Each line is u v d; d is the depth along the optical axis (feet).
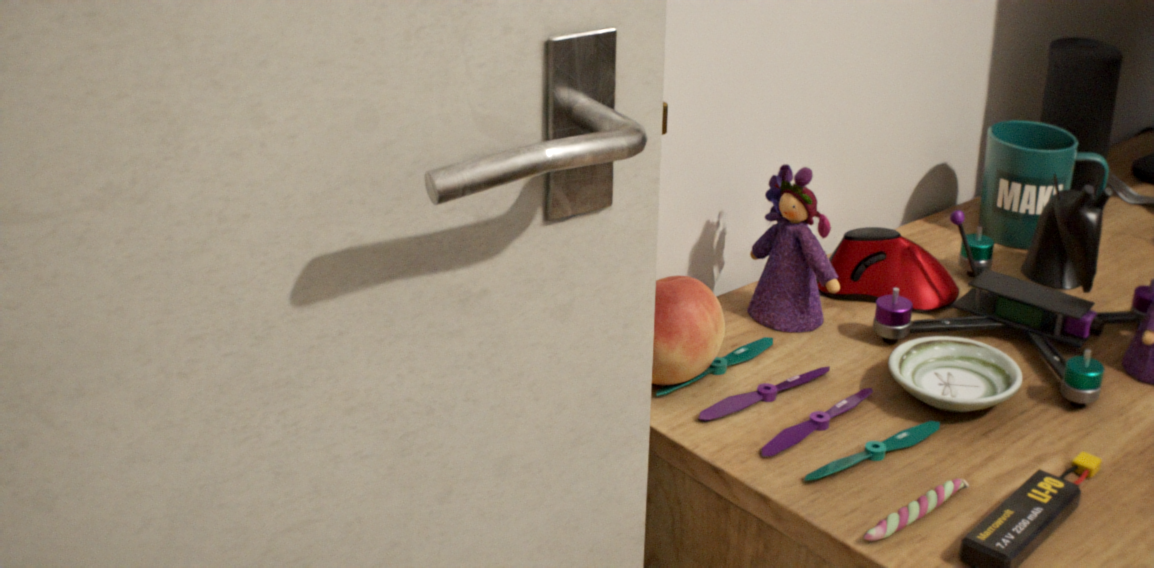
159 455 2.329
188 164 2.163
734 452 3.118
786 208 3.547
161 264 2.201
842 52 3.882
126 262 2.166
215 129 2.166
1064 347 3.573
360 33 2.243
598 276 2.719
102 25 1.999
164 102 2.101
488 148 2.466
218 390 2.347
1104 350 3.560
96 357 2.197
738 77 3.648
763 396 3.311
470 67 2.382
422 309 2.519
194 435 2.353
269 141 2.227
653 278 2.800
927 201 4.407
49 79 1.984
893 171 4.232
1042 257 3.908
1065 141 4.130
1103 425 3.226
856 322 3.684
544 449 2.813
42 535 2.257
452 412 2.647
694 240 3.762
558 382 2.765
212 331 2.299
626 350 2.834
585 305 2.728
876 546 2.806
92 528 2.307
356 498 2.598
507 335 2.650
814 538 2.888
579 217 2.638
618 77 2.563
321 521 2.573
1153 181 4.614
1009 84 4.486
